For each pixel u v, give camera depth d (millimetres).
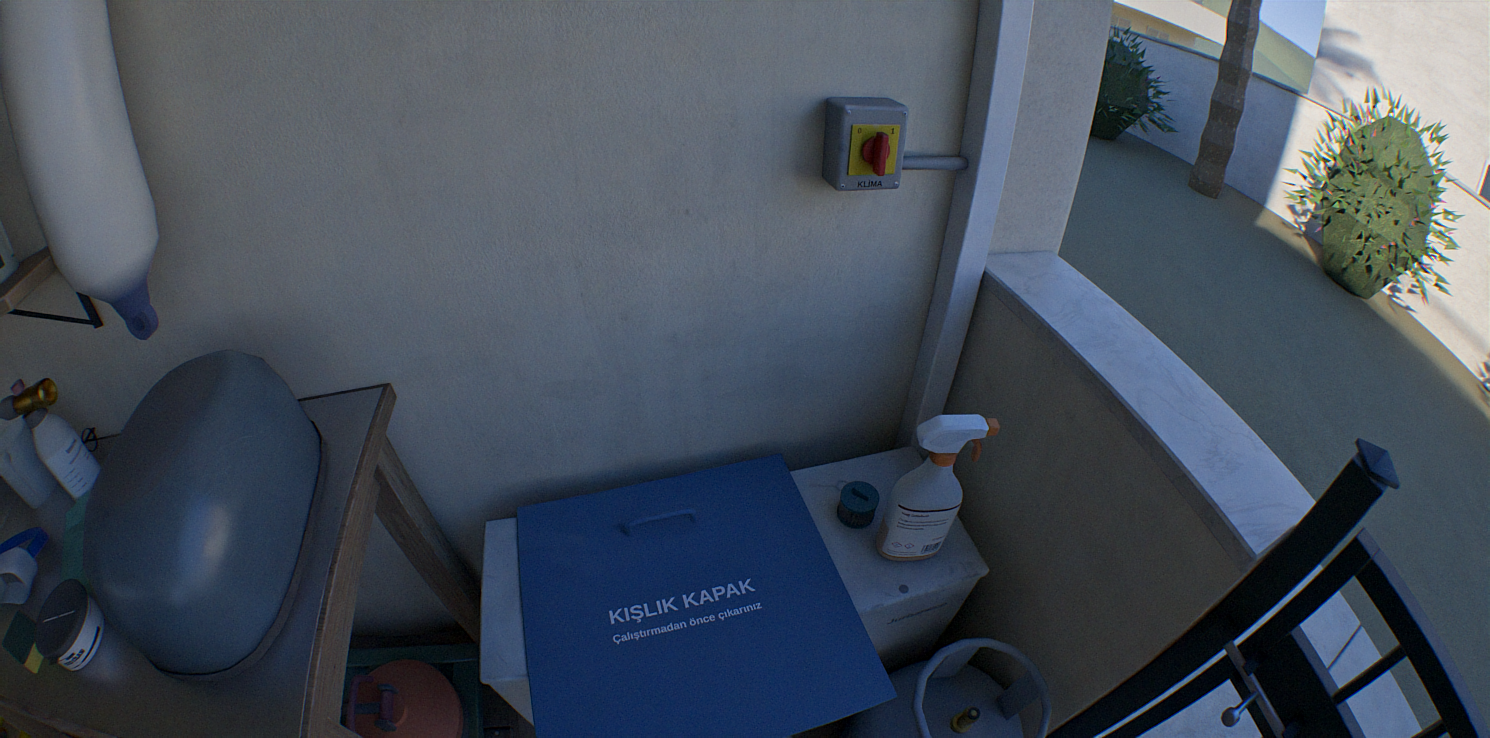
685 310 767
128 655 328
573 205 635
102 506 294
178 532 319
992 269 782
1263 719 359
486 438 824
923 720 604
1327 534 310
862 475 903
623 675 637
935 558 770
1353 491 284
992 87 596
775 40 563
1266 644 378
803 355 868
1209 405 534
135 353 546
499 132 557
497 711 963
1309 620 1040
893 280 817
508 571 757
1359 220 2570
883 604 718
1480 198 1647
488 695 989
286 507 465
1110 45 4940
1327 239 3100
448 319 684
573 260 680
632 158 617
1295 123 3852
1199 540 442
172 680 327
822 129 645
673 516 805
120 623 277
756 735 577
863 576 754
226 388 439
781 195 691
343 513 529
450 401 765
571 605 714
